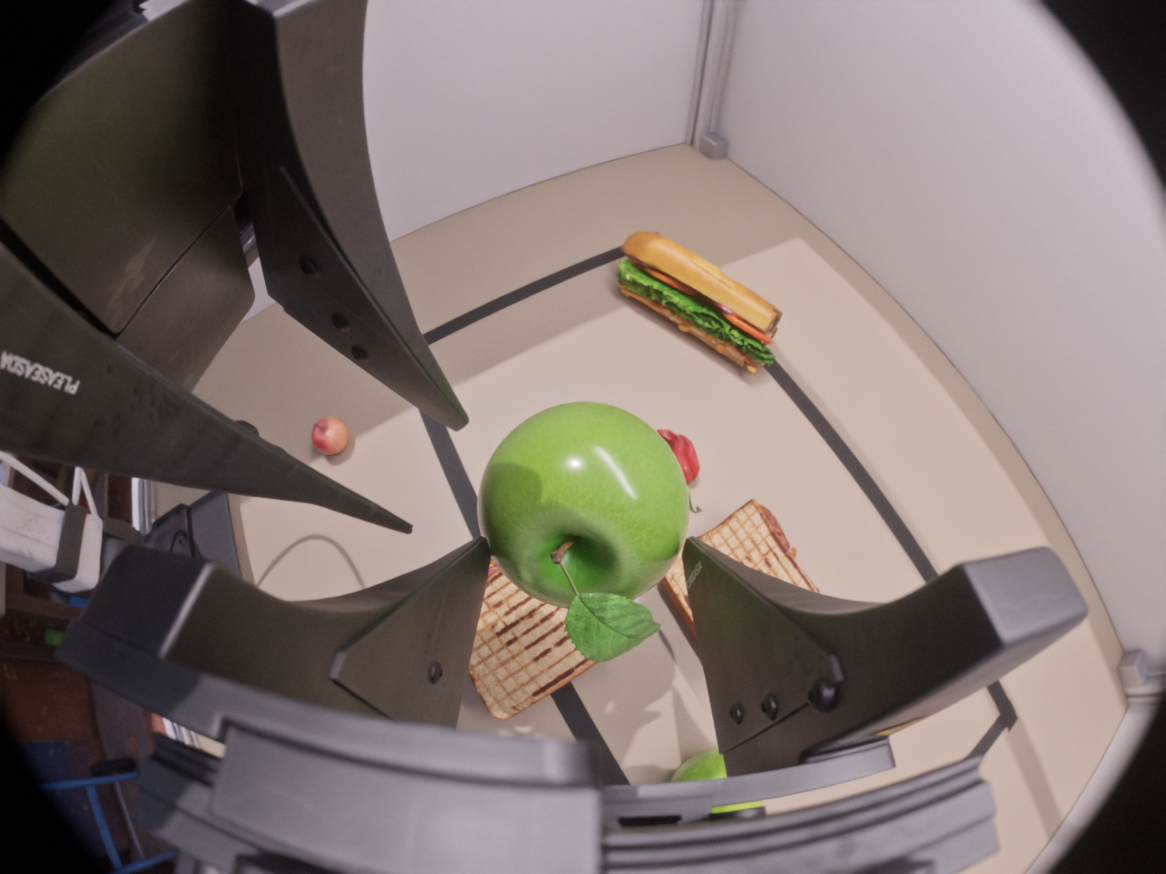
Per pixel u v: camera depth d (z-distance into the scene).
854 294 0.541
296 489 0.079
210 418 0.058
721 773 0.259
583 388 0.483
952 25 0.236
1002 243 0.340
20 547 0.155
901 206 0.447
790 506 0.417
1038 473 0.403
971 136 0.304
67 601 0.967
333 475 0.449
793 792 0.054
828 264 0.566
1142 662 0.243
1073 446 0.340
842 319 0.520
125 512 1.386
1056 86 0.182
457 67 0.432
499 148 0.571
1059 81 0.176
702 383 0.482
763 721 0.075
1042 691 0.294
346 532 0.421
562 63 0.489
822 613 0.060
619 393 0.479
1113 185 0.183
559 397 0.480
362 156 0.068
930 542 0.389
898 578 0.377
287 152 0.055
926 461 0.430
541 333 0.518
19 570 0.657
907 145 0.387
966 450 0.433
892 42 0.312
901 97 0.352
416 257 0.592
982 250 0.370
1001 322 0.388
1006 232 0.328
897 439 0.443
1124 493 0.277
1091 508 0.329
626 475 0.131
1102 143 0.172
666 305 0.489
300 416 0.484
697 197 0.633
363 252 0.080
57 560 0.187
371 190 0.075
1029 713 0.287
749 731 0.081
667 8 0.459
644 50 0.515
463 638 0.116
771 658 0.074
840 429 0.452
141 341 0.063
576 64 0.499
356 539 0.418
